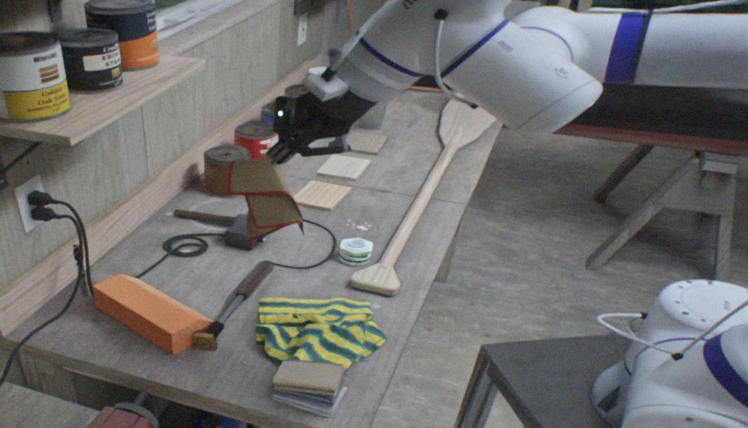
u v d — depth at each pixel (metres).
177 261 1.506
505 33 0.758
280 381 1.096
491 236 3.075
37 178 1.270
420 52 0.789
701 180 2.430
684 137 2.414
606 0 5.882
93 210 1.482
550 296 2.683
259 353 1.239
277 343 1.233
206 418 1.882
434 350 2.429
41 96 0.966
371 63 0.812
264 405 1.129
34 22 1.152
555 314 2.586
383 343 1.254
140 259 1.517
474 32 0.757
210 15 1.885
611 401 1.170
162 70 1.178
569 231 3.094
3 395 1.240
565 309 2.610
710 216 3.170
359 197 1.738
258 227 1.037
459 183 1.790
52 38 0.961
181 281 1.440
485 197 3.389
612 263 2.867
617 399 1.155
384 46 0.796
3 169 1.162
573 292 2.701
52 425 1.174
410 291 1.389
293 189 1.786
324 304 1.350
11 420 1.187
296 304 1.353
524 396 1.218
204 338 1.200
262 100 2.122
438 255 1.500
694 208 2.501
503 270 2.844
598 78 0.858
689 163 2.461
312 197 1.722
